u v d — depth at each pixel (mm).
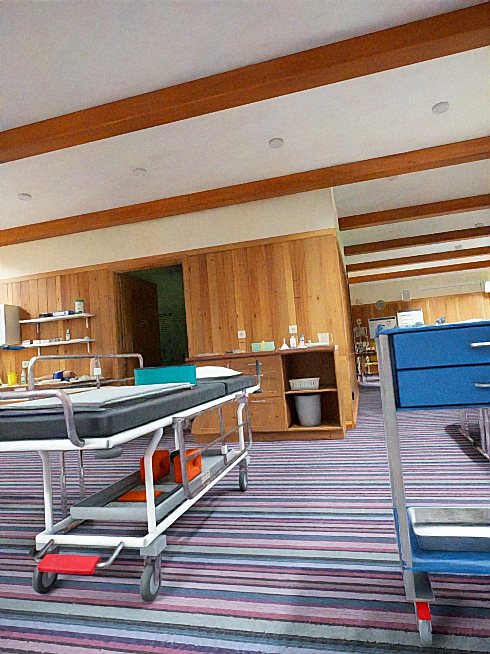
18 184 4349
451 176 5081
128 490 2096
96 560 1462
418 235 7739
